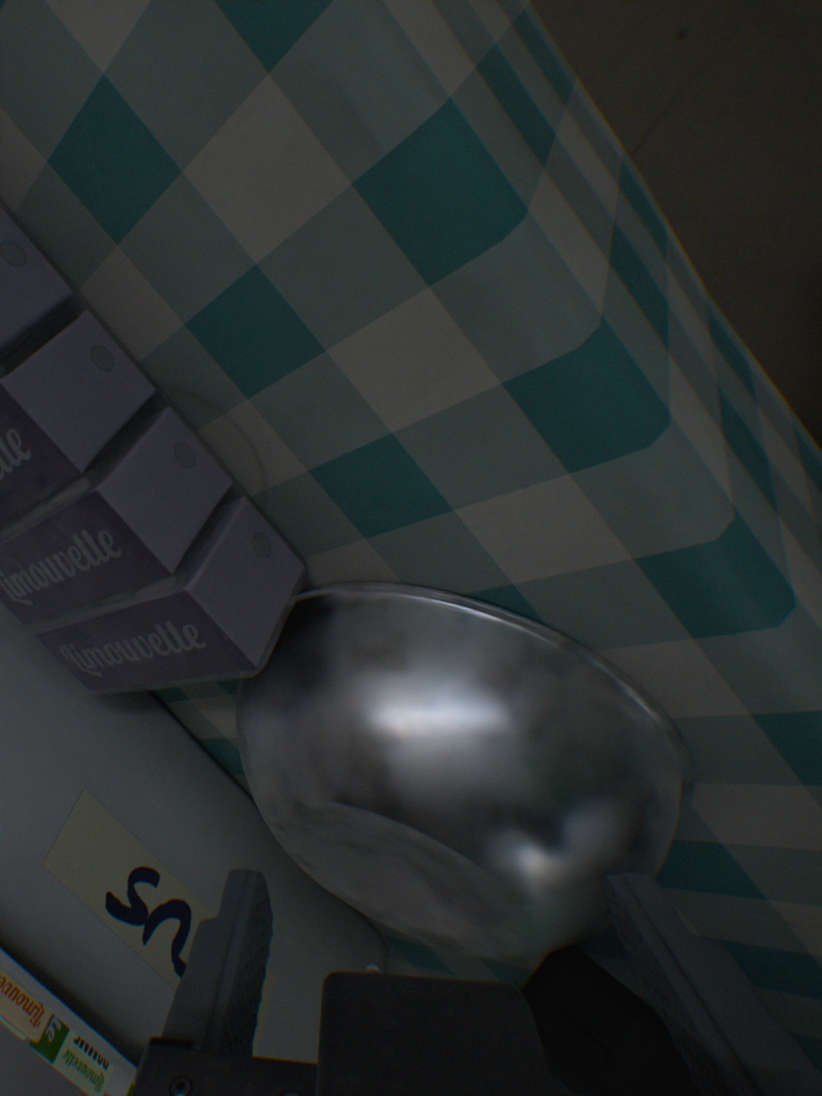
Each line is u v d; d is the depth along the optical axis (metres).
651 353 0.170
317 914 0.386
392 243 0.158
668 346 0.184
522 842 0.187
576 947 0.303
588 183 0.193
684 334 0.201
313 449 0.208
